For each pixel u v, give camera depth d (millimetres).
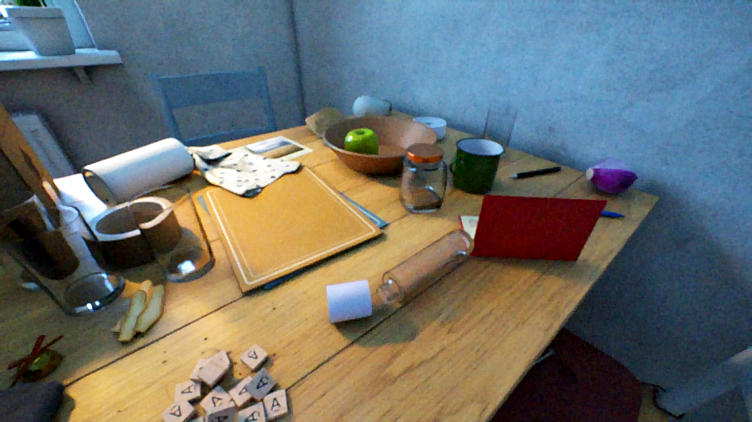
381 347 311
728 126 493
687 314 627
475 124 853
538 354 310
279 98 1507
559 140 698
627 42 551
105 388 273
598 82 604
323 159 697
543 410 494
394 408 263
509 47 710
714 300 585
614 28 558
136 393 270
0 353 299
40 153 983
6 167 387
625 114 589
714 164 521
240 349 307
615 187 553
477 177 551
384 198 557
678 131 540
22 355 272
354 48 1135
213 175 589
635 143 593
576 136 668
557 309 354
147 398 267
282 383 279
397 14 926
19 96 966
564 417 486
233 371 288
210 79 996
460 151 551
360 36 1087
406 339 319
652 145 575
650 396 544
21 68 861
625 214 525
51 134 998
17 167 400
